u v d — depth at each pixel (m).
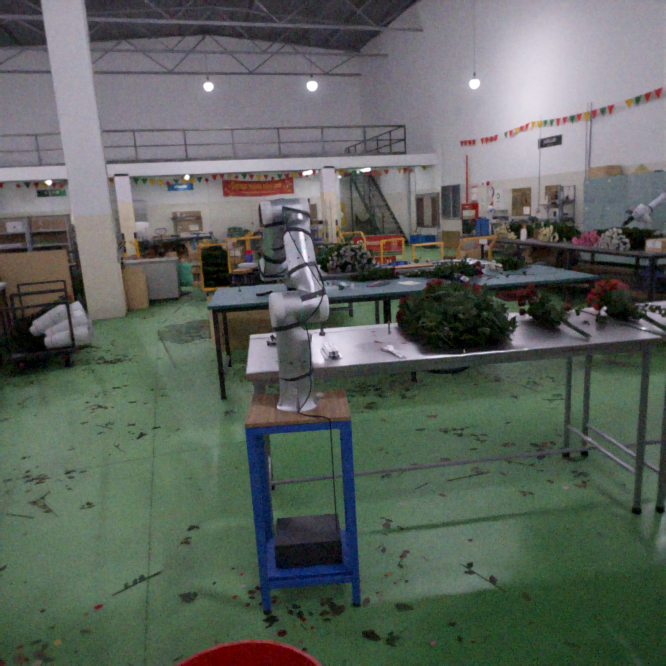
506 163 15.036
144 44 22.109
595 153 11.948
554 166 13.231
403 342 2.555
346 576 2.060
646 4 10.318
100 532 2.702
